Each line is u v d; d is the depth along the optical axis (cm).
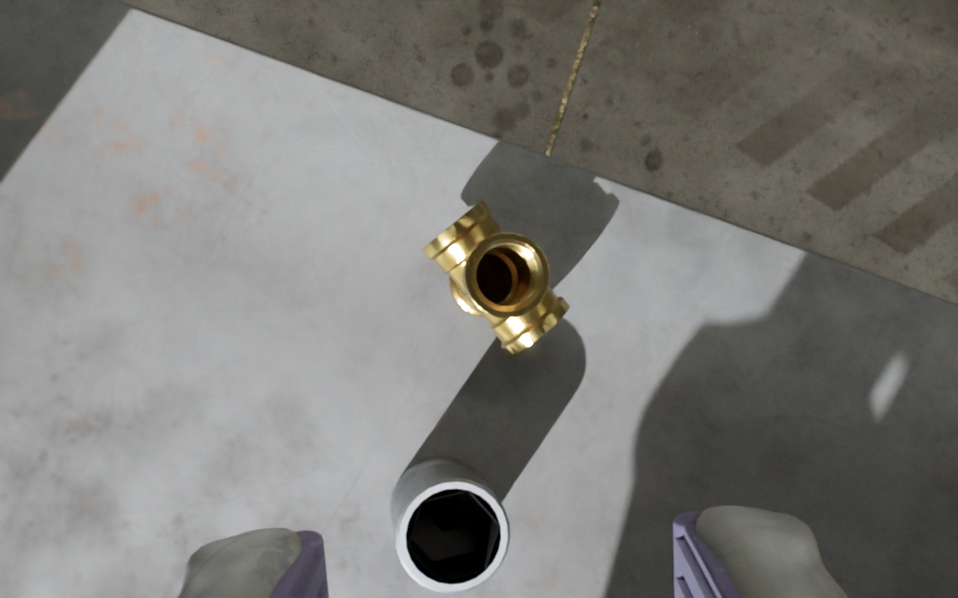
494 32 117.7
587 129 119.3
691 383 33.5
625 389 33.2
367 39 115.4
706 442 33.6
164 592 30.9
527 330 29.0
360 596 31.8
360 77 115.2
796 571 8.3
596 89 119.5
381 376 32.0
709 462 33.6
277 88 31.6
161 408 30.9
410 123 32.2
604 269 33.1
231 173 31.3
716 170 121.7
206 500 31.1
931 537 34.8
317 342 31.7
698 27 121.5
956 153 126.6
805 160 123.4
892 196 125.2
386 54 115.7
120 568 30.7
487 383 32.5
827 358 34.3
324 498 31.7
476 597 32.4
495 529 28.3
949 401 35.0
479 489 28.0
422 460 32.0
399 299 32.1
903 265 125.3
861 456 34.5
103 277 30.7
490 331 32.5
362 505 31.8
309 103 31.7
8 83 30.3
